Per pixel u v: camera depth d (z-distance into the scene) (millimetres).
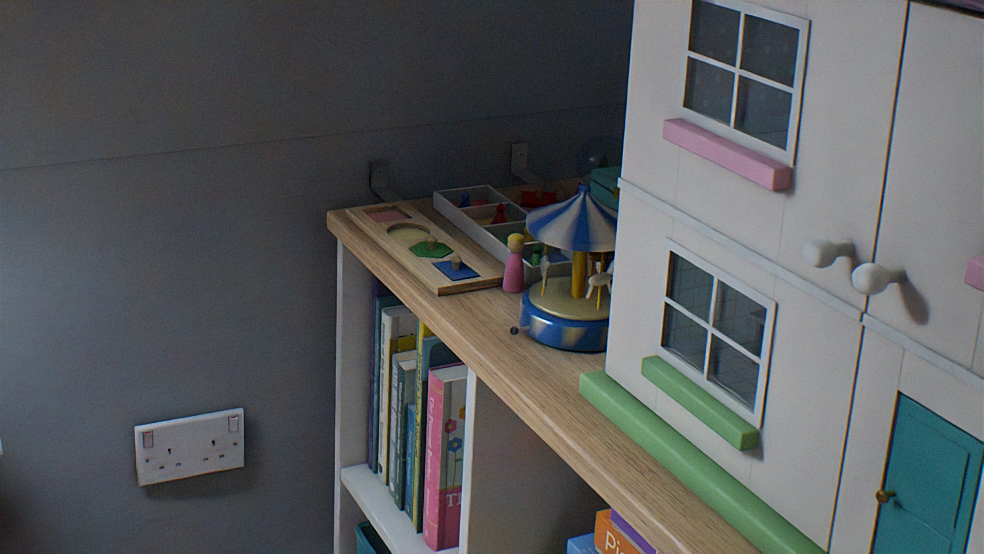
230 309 1582
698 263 934
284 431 1659
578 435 1021
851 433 796
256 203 1556
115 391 1555
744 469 904
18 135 1422
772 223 854
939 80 704
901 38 728
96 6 1415
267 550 1701
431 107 1604
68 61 1420
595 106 1700
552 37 1642
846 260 788
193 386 1592
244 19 1482
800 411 841
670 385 959
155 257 1526
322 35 1523
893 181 744
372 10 1538
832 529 822
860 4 757
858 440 790
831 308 805
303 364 1642
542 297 1203
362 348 1573
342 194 1596
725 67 884
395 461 1517
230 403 1618
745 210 880
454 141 1634
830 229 800
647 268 1003
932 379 727
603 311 1172
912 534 750
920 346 730
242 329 1596
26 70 1405
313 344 1639
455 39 1591
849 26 768
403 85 1581
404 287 1317
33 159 1435
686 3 920
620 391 1051
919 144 722
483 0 1590
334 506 1642
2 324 1478
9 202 1442
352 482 1577
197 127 1497
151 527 1625
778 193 845
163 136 1485
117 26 1429
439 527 1428
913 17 718
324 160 1574
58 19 1403
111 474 1584
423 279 1313
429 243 1374
